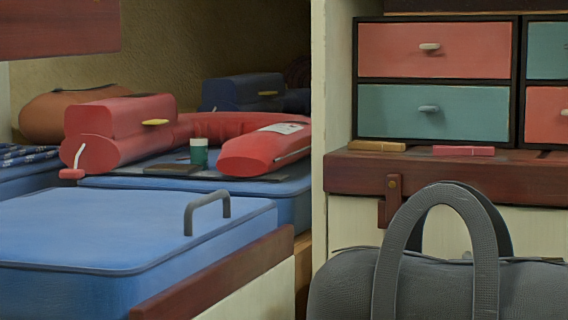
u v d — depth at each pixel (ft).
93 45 2.747
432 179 4.017
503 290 3.580
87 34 2.718
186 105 7.976
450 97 4.344
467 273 3.666
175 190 4.619
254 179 4.631
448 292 3.610
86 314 3.214
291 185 4.585
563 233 3.921
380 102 4.453
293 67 7.925
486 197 3.747
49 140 5.799
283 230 4.165
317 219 4.258
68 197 4.326
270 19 9.515
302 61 7.883
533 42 4.195
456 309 3.581
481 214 3.611
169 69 8.005
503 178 3.920
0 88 5.870
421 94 4.385
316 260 4.286
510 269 3.647
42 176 5.216
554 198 3.865
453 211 4.056
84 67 7.210
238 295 3.749
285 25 9.681
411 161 4.036
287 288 4.228
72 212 3.951
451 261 3.754
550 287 3.517
